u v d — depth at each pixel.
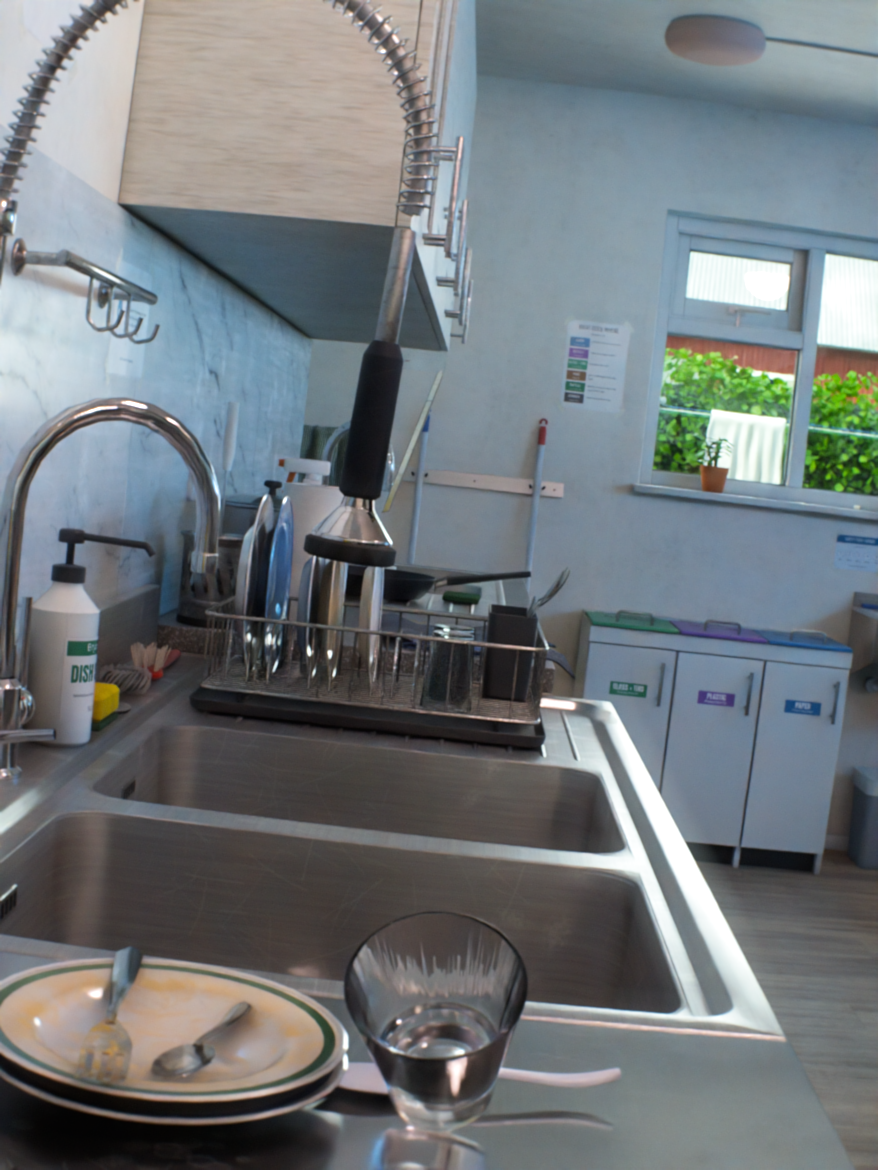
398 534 5.281
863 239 5.226
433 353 5.225
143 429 2.196
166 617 2.448
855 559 5.250
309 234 2.053
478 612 3.060
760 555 5.258
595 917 1.390
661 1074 0.870
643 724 4.900
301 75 1.891
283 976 0.974
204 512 1.503
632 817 1.614
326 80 1.891
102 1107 0.702
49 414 1.699
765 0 3.731
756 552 5.257
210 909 1.400
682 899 1.266
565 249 5.187
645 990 1.211
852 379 10.503
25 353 1.578
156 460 2.312
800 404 5.305
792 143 5.136
